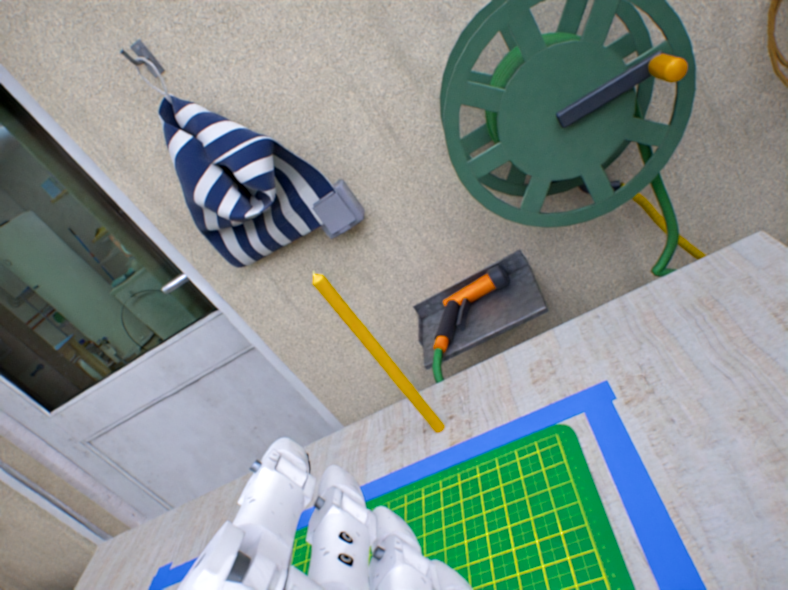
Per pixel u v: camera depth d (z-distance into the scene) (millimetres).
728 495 440
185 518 924
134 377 1528
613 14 668
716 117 913
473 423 682
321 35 877
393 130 951
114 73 925
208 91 933
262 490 116
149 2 865
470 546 543
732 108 904
